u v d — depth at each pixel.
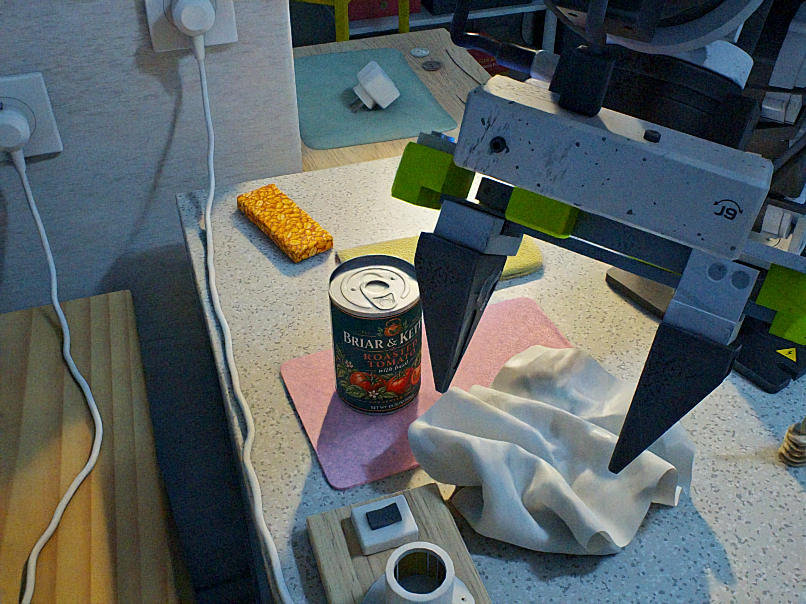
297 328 0.715
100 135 0.878
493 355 0.685
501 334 0.705
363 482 0.588
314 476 0.594
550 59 0.322
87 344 0.848
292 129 0.946
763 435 0.624
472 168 0.265
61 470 0.725
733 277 0.289
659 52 0.276
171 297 1.029
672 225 0.247
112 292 0.913
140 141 0.896
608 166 0.247
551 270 0.778
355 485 0.586
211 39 0.846
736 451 0.612
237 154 0.942
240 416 0.638
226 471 1.248
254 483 0.583
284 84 0.910
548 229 0.306
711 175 0.236
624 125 0.252
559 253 0.798
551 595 0.523
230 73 0.883
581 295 0.750
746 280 0.287
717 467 0.601
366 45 1.295
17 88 0.814
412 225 0.833
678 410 0.296
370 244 0.803
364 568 0.517
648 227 0.250
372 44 1.298
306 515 0.569
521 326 0.713
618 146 0.244
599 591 0.526
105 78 0.844
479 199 0.354
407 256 0.783
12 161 0.833
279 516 0.568
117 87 0.854
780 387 0.655
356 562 0.520
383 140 1.065
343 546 0.529
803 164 0.529
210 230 0.815
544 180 0.257
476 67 1.235
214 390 1.041
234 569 1.398
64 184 0.898
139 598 0.632
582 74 0.248
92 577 0.646
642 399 0.301
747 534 0.558
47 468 0.727
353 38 3.086
